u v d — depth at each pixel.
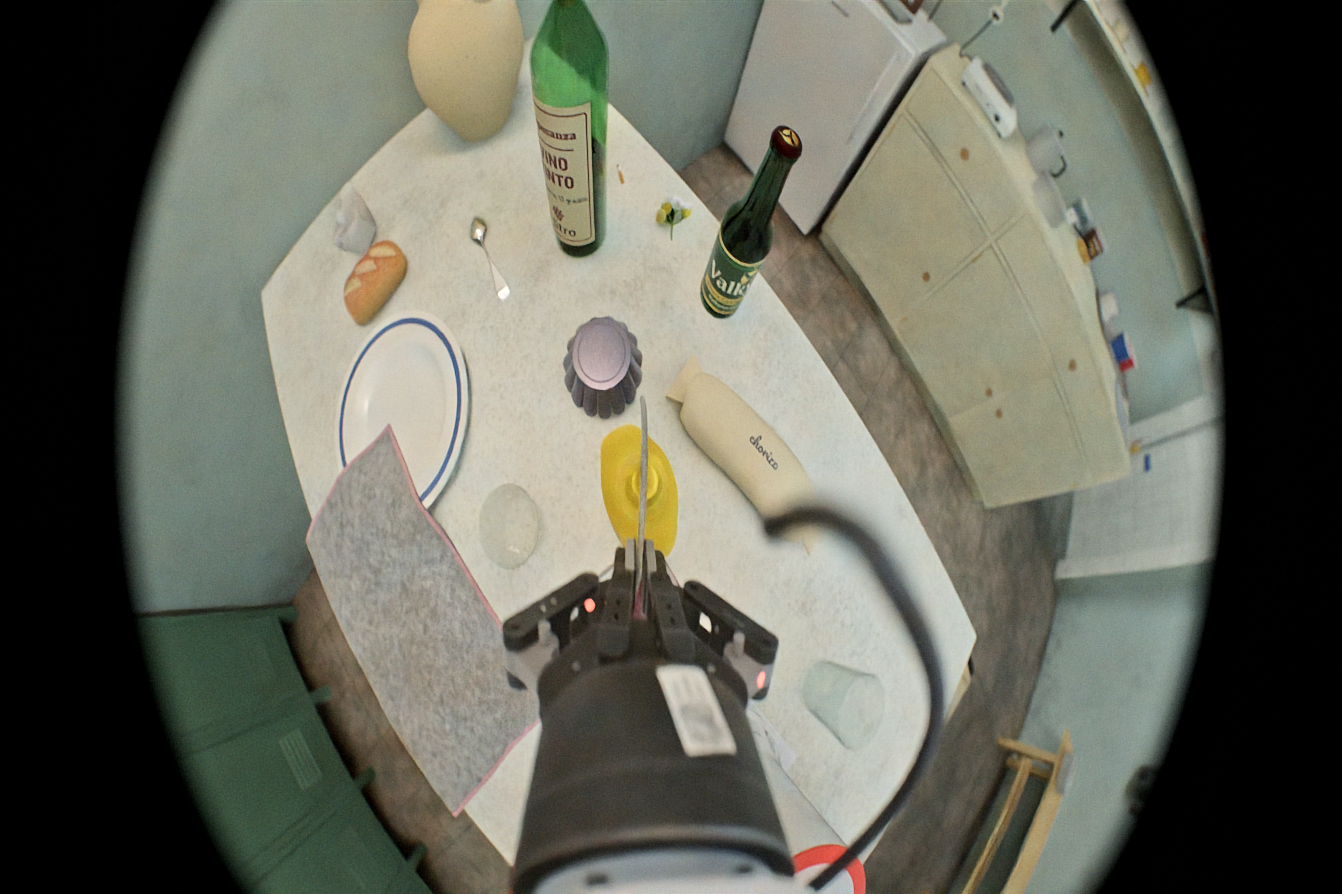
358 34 0.287
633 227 0.474
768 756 0.283
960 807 1.067
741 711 0.090
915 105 0.800
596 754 0.065
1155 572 0.687
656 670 0.087
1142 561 0.797
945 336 1.153
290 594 0.795
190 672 0.270
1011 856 0.780
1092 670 0.931
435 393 0.381
